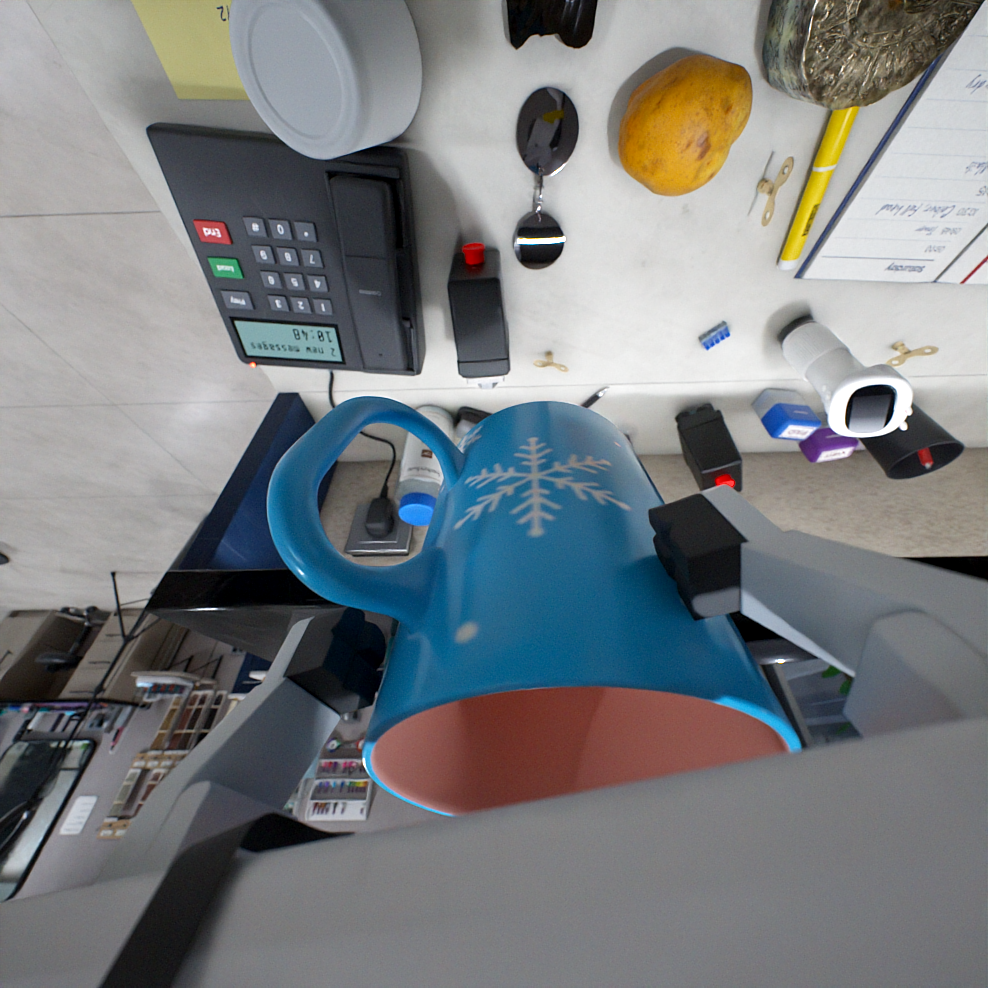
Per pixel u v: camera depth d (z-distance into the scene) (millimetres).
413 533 527
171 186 295
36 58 722
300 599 311
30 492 1887
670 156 258
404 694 65
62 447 1619
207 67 264
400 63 224
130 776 2886
